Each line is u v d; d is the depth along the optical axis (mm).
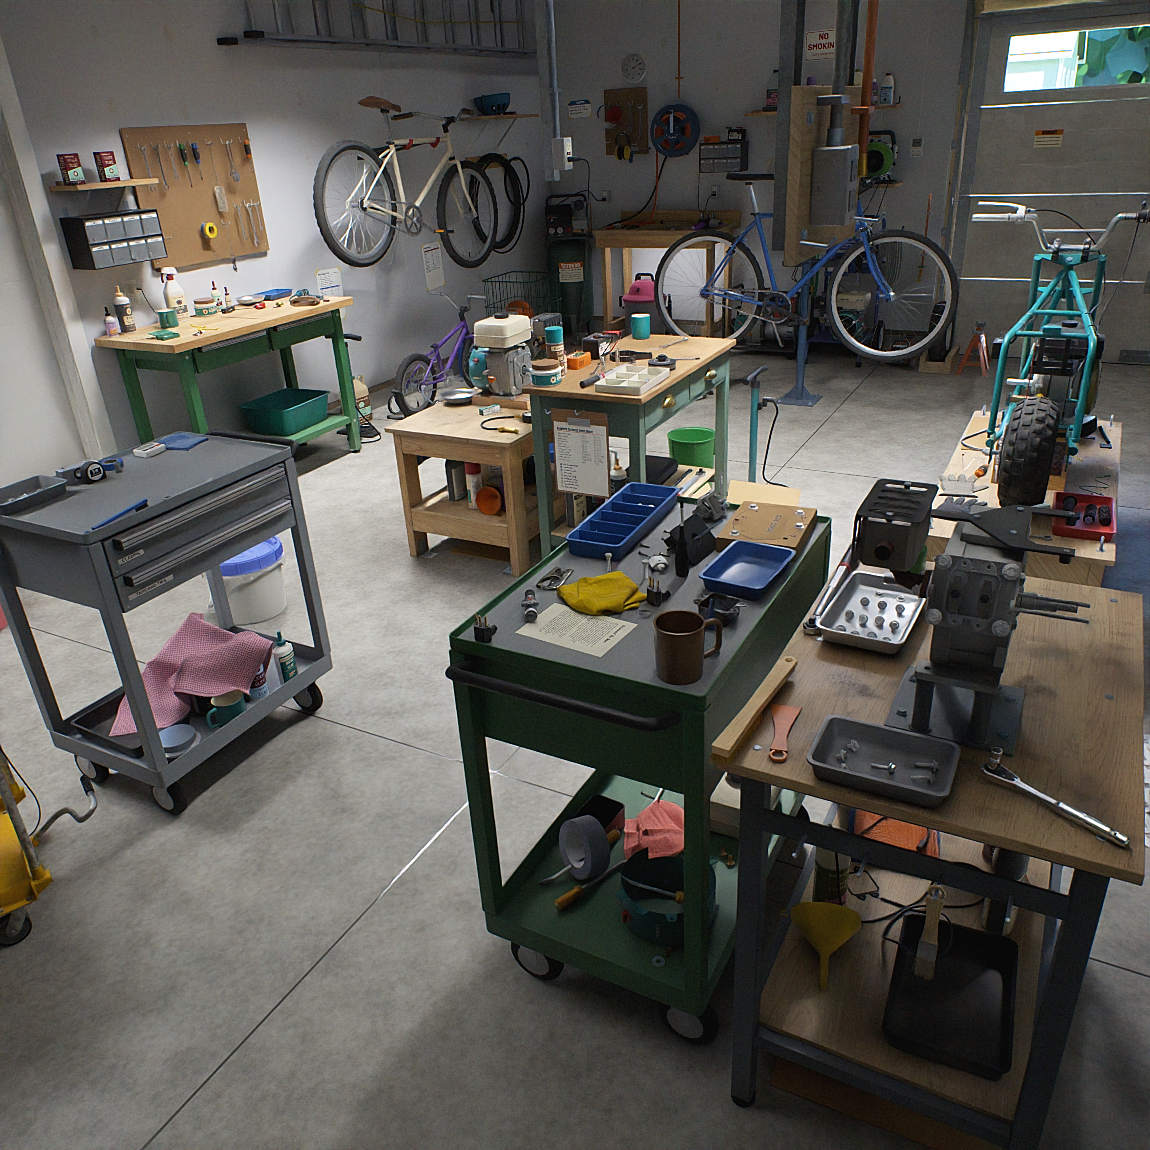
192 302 4816
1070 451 2845
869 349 5235
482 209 6889
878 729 1356
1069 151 5856
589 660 1545
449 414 3876
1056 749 1343
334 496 4735
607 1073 1790
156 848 2432
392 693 3044
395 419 5930
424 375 6048
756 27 6459
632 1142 1667
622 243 6999
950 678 1323
